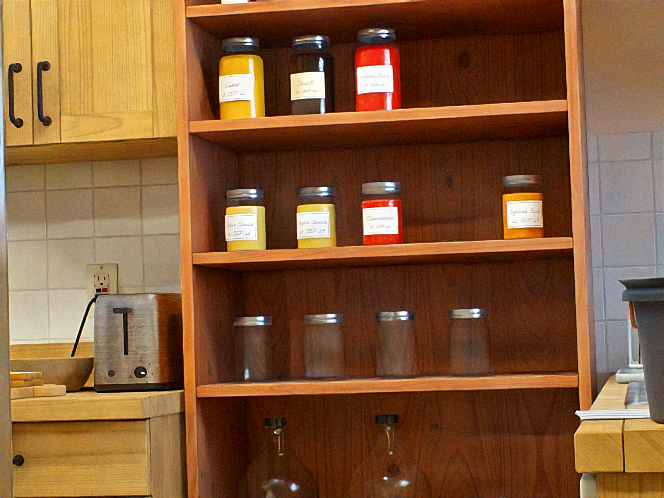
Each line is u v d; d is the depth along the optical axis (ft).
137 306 10.405
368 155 11.326
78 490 9.565
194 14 10.267
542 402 11.032
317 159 11.390
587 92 11.109
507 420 11.068
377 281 11.273
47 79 10.692
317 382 10.045
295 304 11.369
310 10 10.179
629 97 11.057
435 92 11.263
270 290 11.405
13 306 11.753
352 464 11.243
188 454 10.132
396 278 11.250
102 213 11.667
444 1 10.039
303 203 11.393
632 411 5.801
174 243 11.561
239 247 10.441
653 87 11.032
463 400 11.128
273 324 11.390
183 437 10.238
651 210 10.977
